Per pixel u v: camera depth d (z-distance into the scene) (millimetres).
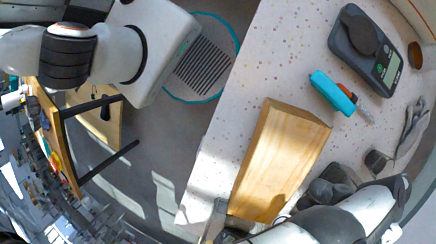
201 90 917
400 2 84
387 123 202
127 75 299
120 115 1099
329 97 187
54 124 424
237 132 272
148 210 2013
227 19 968
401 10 99
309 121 154
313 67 210
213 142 288
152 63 315
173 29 281
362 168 245
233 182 313
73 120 1758
